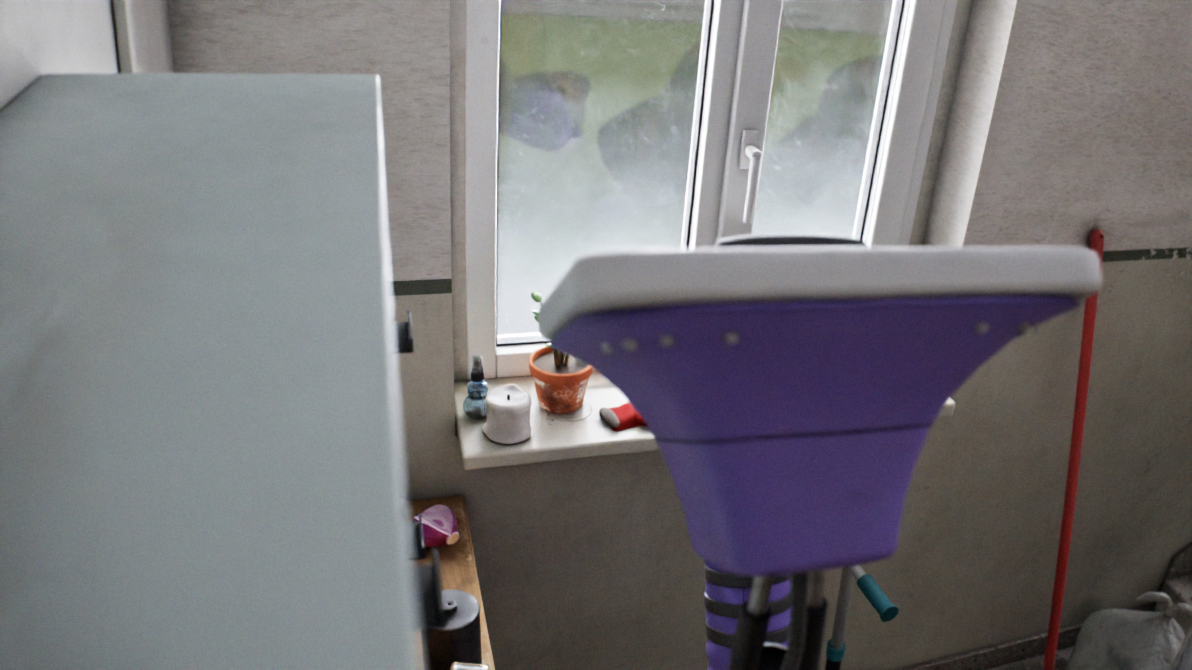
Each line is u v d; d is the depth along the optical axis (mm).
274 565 257
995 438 2011
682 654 1961
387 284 426
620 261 456
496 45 1401
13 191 463
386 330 387
